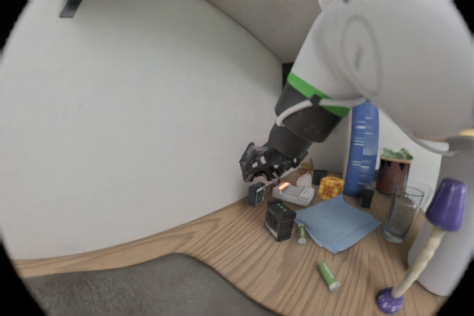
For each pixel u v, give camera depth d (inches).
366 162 13.67
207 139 11.27
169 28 7.12
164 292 3.10
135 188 7.11
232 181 14.20
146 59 6.61
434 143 12.26
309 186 18.09
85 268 2.92
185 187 10.04
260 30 12.93
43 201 2.41
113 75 5.33
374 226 8.08
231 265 6.37
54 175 3.18
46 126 2.74
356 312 2.19
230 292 4.11
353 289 3.51
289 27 11.67
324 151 30.81
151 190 7.96
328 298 3.54
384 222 8.18
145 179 7.63
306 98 5.99
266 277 5.52
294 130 7.06
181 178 9.72
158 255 6.13
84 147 4.64
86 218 4.48
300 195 14.00
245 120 14.78
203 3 8.44
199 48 9.35
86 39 3.41
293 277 5.34
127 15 4.68
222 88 11.82
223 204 13.49
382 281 3.08
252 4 8.99
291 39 13.82
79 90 3.99
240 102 13.86
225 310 3.18
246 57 13.77
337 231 8.59
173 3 6.61
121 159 6.39
